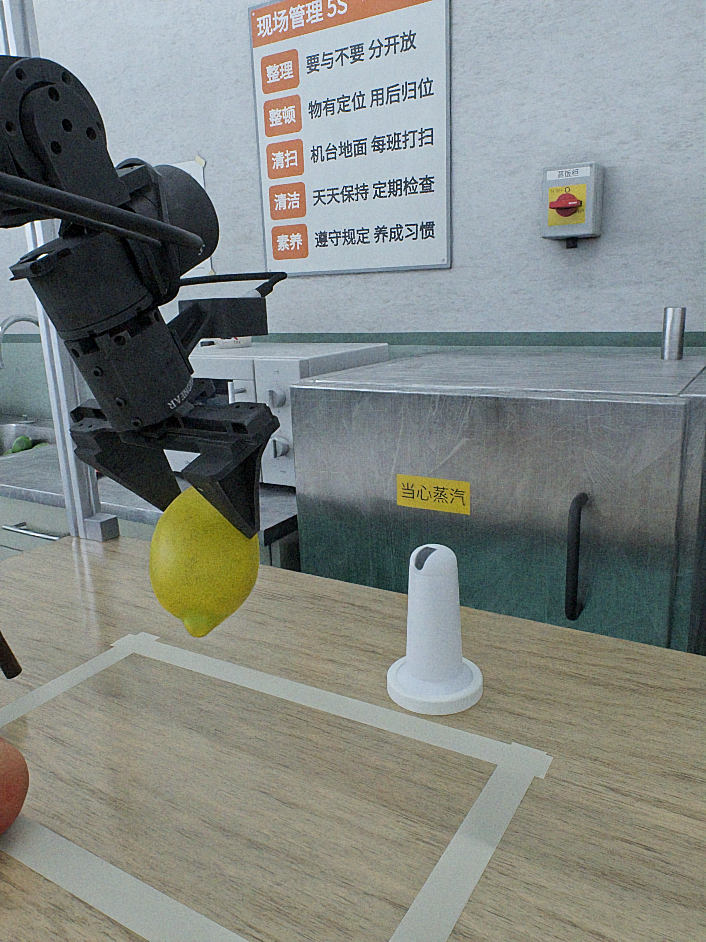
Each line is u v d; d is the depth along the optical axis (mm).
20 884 484
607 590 957
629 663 733
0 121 315
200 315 451
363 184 1626
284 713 669
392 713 662
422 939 431
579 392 946
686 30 1247
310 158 1681
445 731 632
